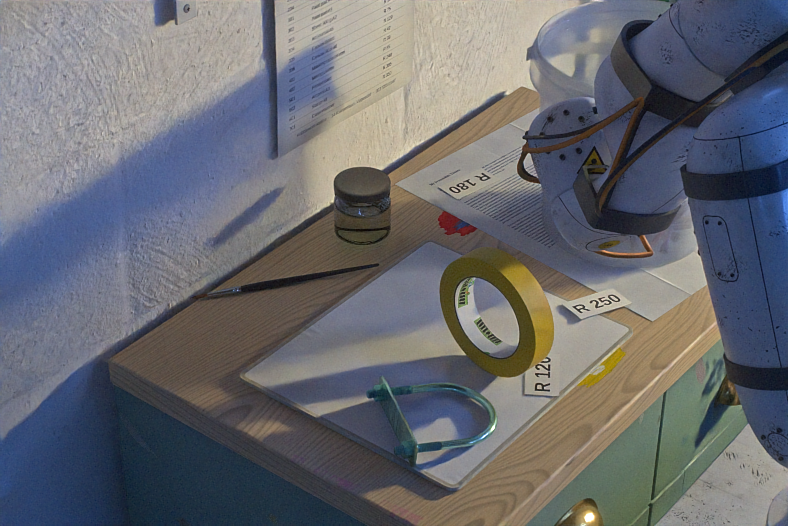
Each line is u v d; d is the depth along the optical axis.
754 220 1.126
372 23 1.682
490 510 1.366
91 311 1.505
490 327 1.560
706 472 1.531
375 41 1.697
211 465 1.503
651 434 1.578
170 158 1.519
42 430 1.510
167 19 1.451
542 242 1.681
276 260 1.654
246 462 1.466
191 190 1.559
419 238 1.687
